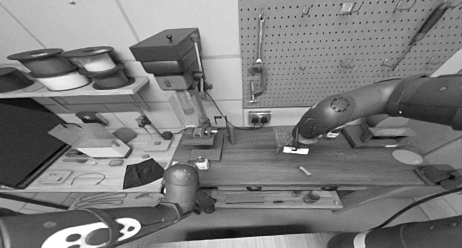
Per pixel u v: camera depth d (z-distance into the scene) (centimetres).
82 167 92.5
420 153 84.9
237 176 77.3
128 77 72.3
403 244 19.9
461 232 15.0
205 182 75.7
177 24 56.3
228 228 145.1
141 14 54.0
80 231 18.8
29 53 58.6
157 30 58.0
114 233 21.6
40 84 71.9
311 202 132.8
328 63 66.1
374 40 58.4
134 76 74.3
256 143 93.3
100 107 91.9
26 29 58.5
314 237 68.1
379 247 23.4
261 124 102.8
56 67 60.2
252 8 51.0
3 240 14.3
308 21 53.8
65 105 91.0
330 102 29.6
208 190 173.8
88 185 83.4
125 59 67.5
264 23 54.4
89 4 52.0
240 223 147.8
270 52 62.7
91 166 92.4
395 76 70.7
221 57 66.2
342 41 58.9
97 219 21.1
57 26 57.5
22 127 82.5
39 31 58.9
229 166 82.0
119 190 80.4
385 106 31.3
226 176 77.6
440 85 23.3
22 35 60.1
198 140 72.5
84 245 19.2
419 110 26.0
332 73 69.9
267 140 94.7
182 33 47.5
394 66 66.8
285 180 74.6
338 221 145.3
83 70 61.4
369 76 70.9
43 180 86.6
